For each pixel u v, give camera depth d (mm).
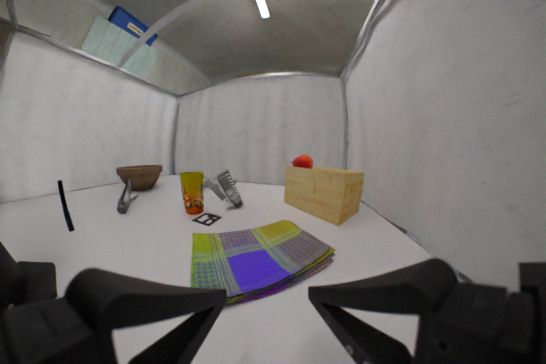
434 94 130
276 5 617
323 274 160
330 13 623
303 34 983
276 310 102
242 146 913
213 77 1911
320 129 815
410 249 160
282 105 831
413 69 167
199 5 502
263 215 395
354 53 441
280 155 869
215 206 432
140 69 541
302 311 100
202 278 124
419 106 188
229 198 420
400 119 266
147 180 465
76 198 173
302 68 1632
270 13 716
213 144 962
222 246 213
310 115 809
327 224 336
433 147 165
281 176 888
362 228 293
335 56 1265
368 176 508
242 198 554
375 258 171
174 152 1045
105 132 390
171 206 368
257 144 896
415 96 192
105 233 129
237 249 205
